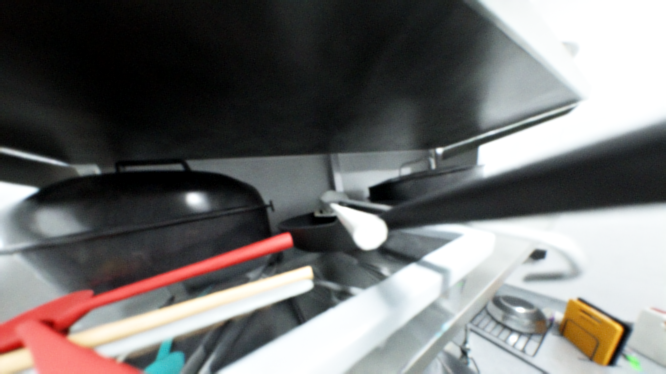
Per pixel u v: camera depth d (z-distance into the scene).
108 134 0.216
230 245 0.236
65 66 0.125
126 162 0.227
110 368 0.064
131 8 0.100
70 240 0.150
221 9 0.108
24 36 0.103
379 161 0.680
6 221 0.149
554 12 0.765
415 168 0.805
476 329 0.991
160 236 0.183
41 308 0.157
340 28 0.135
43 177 0.238
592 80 0.731
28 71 0.124
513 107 0.405
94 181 0.168
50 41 0.108
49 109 0.161
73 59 0.121
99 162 0.289
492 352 0.853
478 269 0.333
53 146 0.220
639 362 0.699
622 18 0.645
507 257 0.357
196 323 0.095
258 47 0.138
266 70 0.162
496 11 0.147
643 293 0.760
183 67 0.143
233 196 0.238
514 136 0.923
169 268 0.194
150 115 0.195
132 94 0.161
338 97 0.229
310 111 0.252
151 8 0.101
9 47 0.107
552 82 0.307
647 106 0.647
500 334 0.935
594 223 0.823
